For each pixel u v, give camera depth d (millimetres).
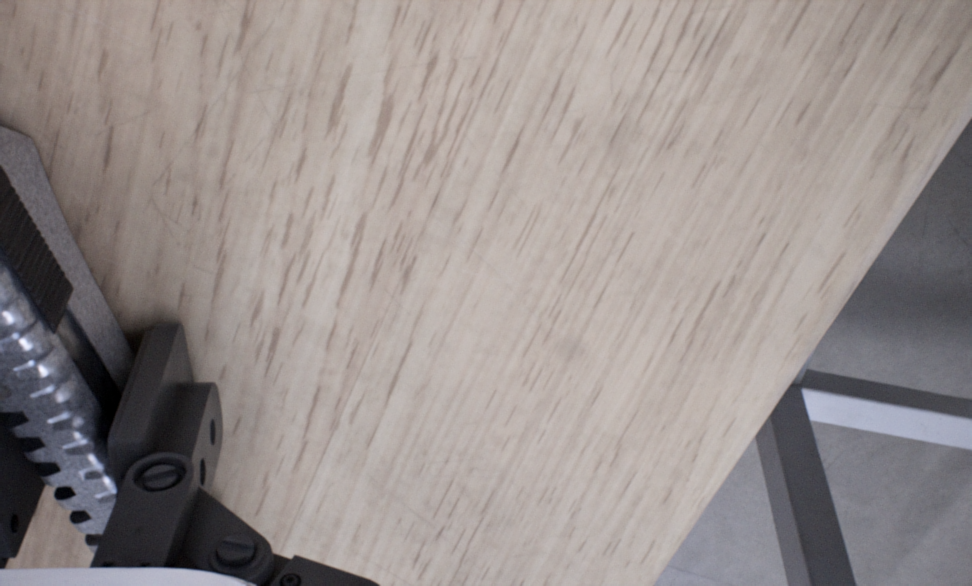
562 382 277
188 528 225
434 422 285
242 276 266
